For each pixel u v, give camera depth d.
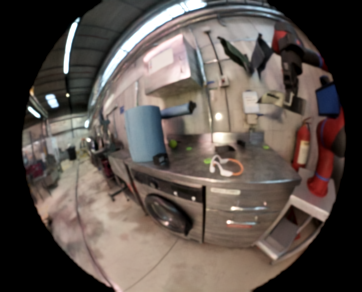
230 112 0.757
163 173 0.429
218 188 0.328
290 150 0.501
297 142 0.390
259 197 0.246
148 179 0.544
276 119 0.545
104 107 2.281
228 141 0.811
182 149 0.773
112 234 0.508
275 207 0.205
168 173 0.411
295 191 0.189
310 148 0.325
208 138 0.901
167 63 0.613
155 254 0.409
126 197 1.194
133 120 0.513
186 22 0.493
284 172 0.210
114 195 1.271
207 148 0.712
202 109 0.878
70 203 0.580
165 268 0.258
